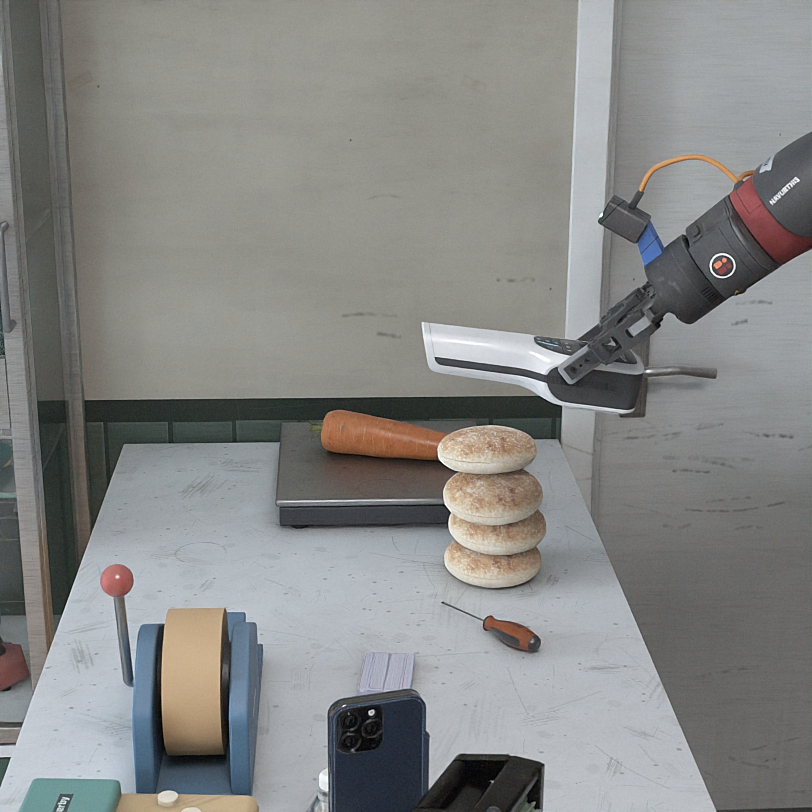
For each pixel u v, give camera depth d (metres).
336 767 1.255
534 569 1.841
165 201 2.214
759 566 2.516
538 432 2.360
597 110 2.194
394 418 2.339
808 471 2.467
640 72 2.249
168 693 1.362
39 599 1.952
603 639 1.716
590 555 1.934
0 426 1.876
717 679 2.579
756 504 2.480
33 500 1.909
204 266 2.248
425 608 1.787
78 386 2.255
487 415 2.345
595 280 2.274
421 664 1.657
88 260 2.236
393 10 2.146
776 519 2.491
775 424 2.438
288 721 1.541
